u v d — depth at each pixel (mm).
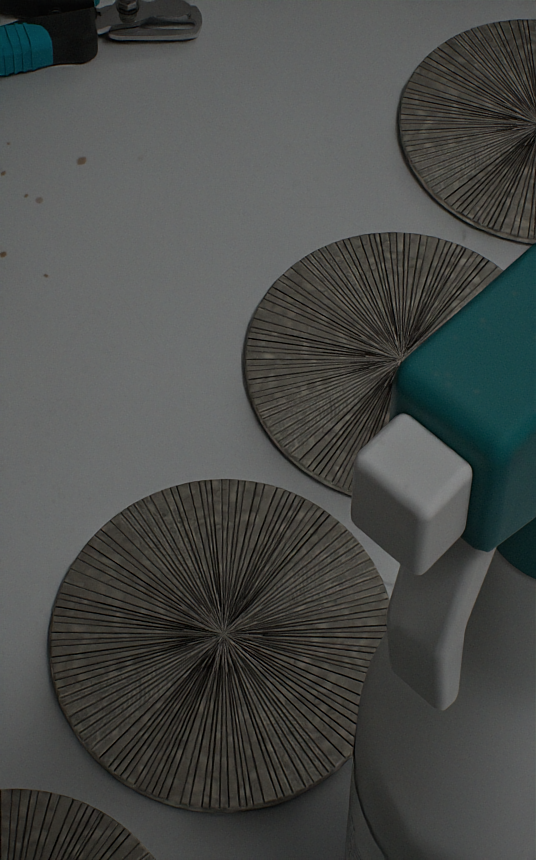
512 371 303
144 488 587
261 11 714
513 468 298
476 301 312
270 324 621
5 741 536
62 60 693
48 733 538
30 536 576
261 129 678
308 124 680
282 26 709
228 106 684
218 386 611
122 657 549
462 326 308
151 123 679
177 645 551
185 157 669
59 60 693
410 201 659
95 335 622
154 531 574
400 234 645
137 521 576
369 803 423
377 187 662
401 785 408
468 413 297
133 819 523
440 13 715
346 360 613
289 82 692
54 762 533
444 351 304
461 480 297
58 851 514
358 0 718
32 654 553
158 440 598
